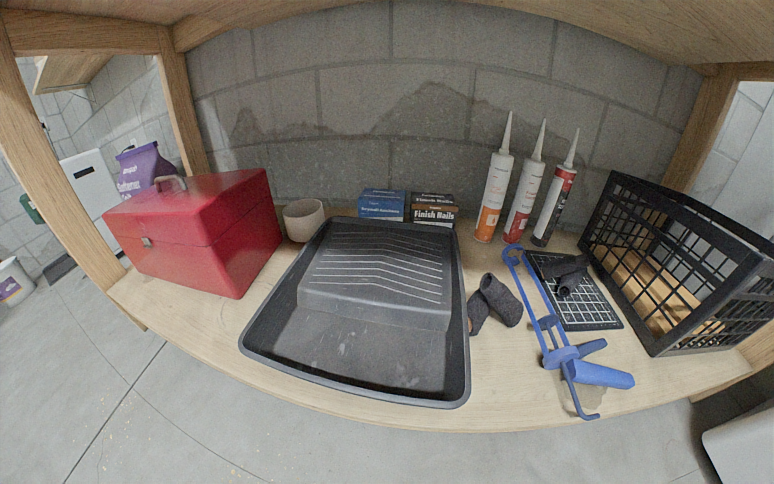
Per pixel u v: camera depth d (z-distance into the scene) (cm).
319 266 37.5
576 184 47.5
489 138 47.4
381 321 31.3
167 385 31.6
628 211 28.7
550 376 21.7
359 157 57.2
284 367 19.4
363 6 33.5
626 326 24.9
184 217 23.8
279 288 29.7
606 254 34.8
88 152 46.7
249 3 23.1
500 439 27.3
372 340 29.0
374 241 41.8
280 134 56.2
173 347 40.1
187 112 49.5
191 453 22.0
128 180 53.0
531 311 28.0
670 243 18.8
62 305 39.9
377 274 35.8
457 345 23.6
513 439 26.7
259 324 25.0
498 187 40.8
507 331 29.0
